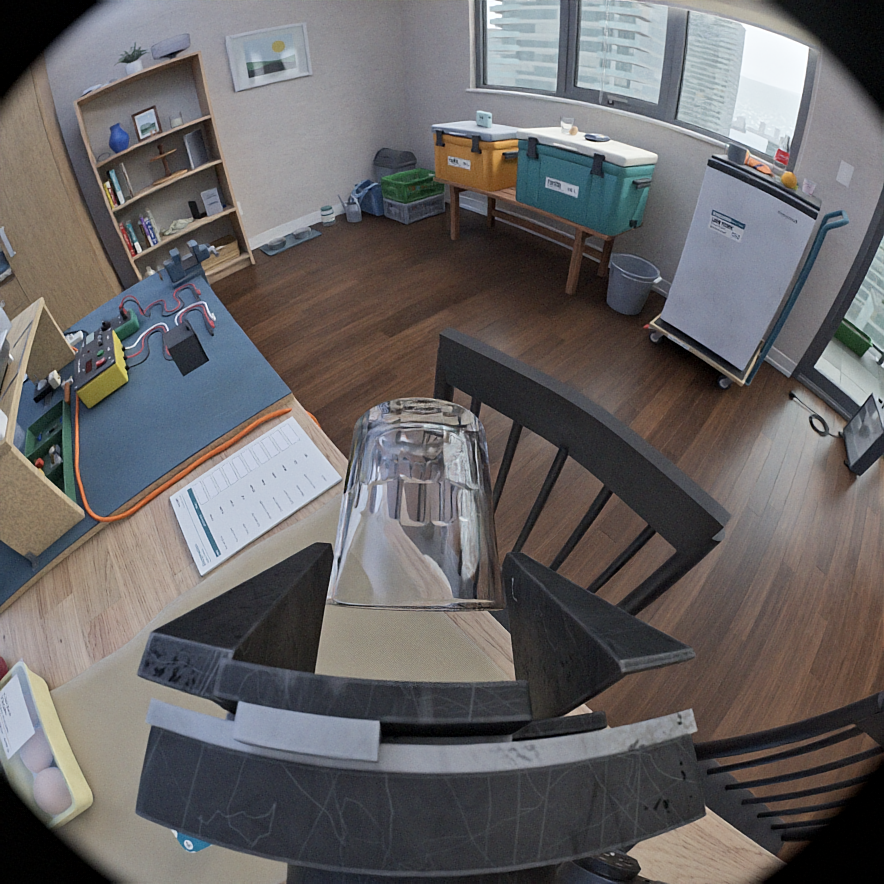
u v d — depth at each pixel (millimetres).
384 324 1939
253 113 2002
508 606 147
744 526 1175
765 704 776
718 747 388
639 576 1112
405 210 2664
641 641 71
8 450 303
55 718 251
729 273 1266
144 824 207
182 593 395
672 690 876
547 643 101
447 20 1812
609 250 2068
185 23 1200
